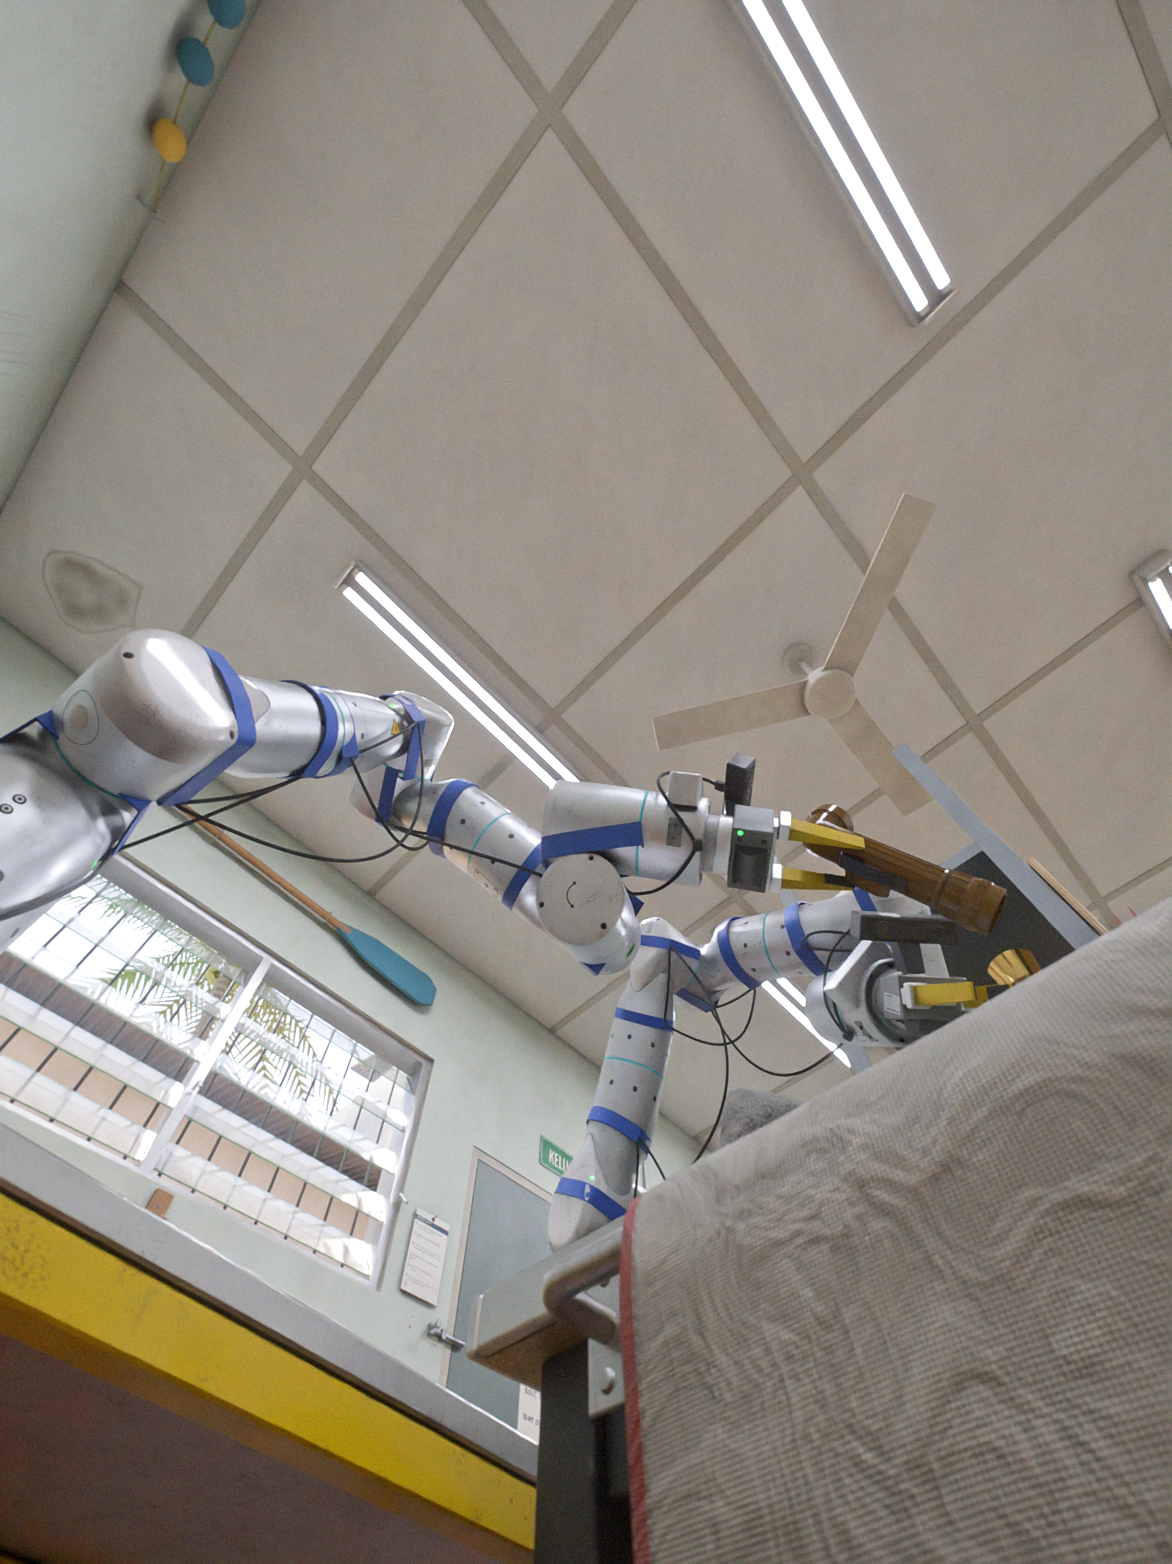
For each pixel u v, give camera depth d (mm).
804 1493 141
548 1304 242
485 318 1932
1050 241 1830
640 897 2934
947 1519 123
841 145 1710
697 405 2031
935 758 2593
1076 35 1642
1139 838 2758
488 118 1727
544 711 2513
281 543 2237
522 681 2457
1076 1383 122
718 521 2189
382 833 2789
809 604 2314
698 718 2144
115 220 1734
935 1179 160
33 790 455
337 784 2679
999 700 2471
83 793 523
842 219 1816
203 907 2283
